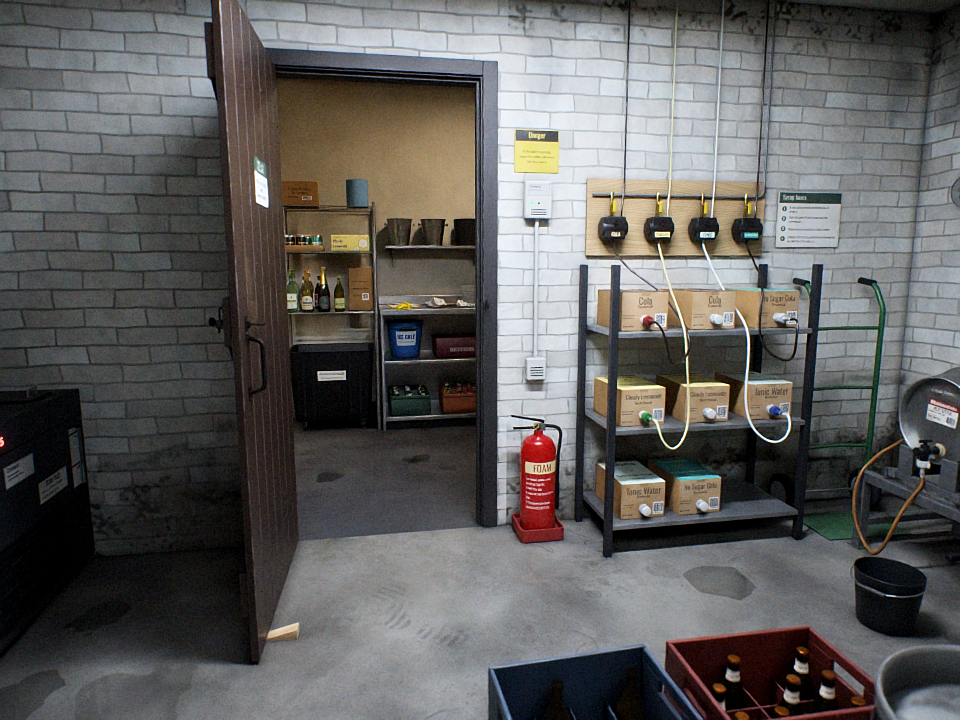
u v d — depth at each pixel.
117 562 2.564
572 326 2.845
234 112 1.753
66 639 2.039
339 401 4.541
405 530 2.866
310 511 3.088
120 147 2.403
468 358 4.634
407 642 2.019
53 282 2.428
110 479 2.574
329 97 4.694
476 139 2.673
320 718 1.682
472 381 5.195
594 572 2.473
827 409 3.160
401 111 4.804
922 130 3.028
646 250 2.836
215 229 2.508
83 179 2.396
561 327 2.836
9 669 1.888
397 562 2.559
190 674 1.863
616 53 2.701
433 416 4.622
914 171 3.052
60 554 2.253
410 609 2.211
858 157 2.986
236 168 1.761
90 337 2.481
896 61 2.949
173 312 2.524
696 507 2.692
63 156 2.372
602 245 2.795
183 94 2.416
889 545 2.703
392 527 2.899
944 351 2.962
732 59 2.800
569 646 1.996
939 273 2.976
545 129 2.692
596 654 1.498
